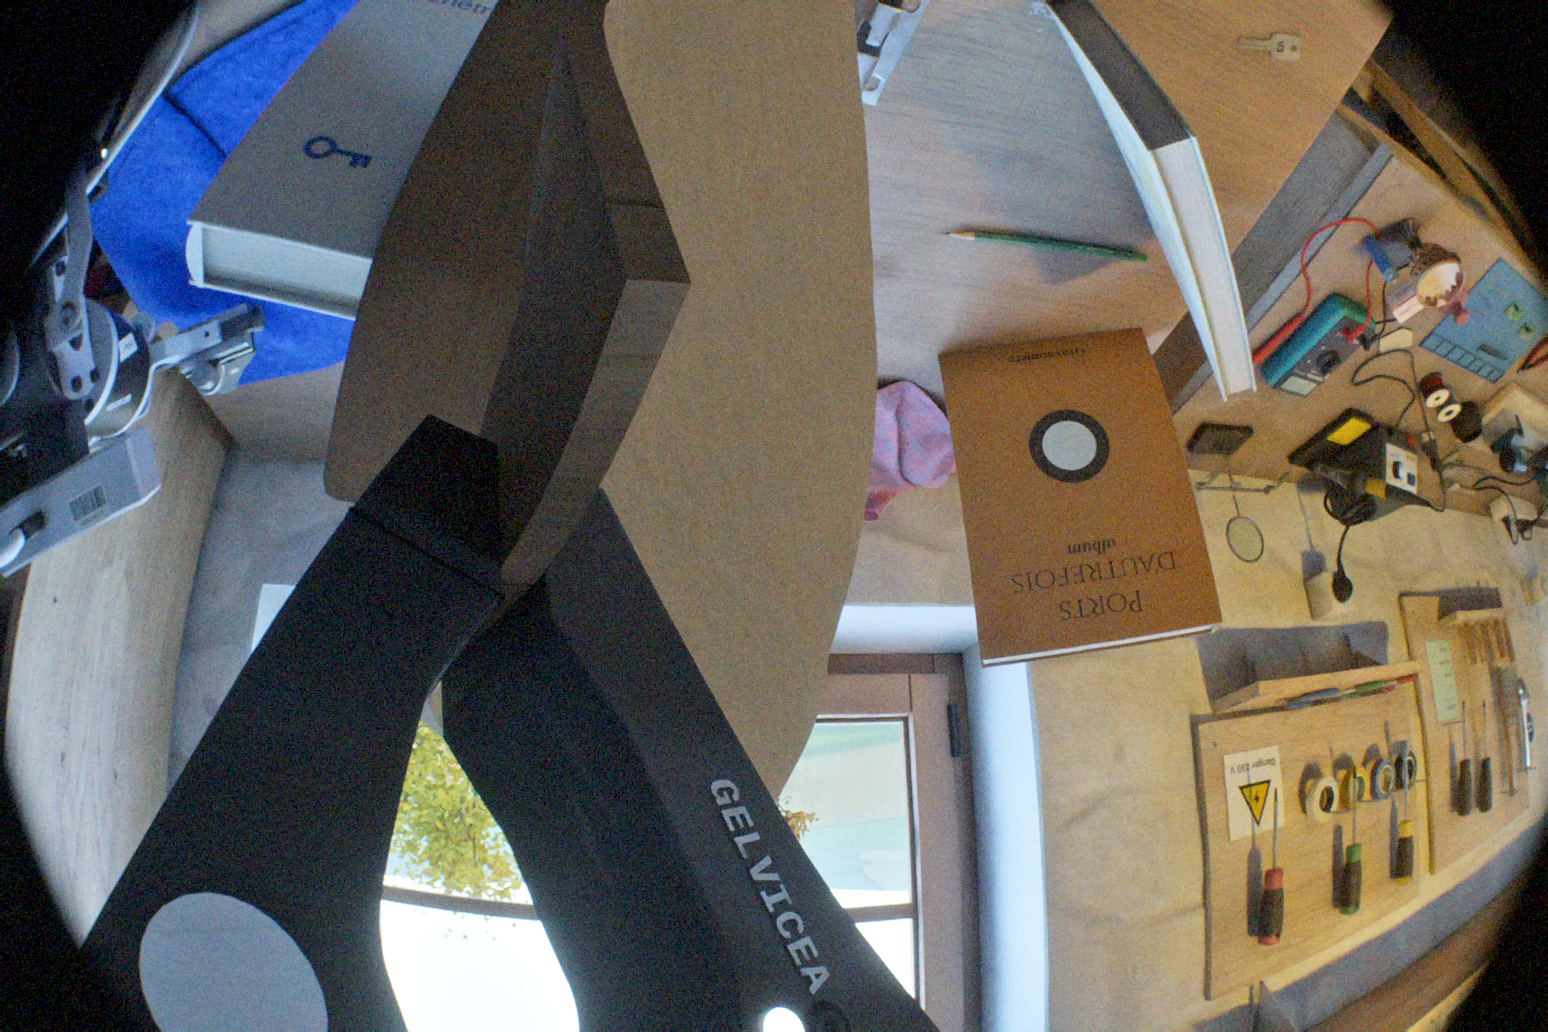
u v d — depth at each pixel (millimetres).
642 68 81
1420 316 587
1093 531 556
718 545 148
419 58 190
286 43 285
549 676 66
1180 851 741
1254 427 846
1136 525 547
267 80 305
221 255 148
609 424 51
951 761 931
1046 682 804
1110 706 804
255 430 688
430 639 52
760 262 129
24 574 359
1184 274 370
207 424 689
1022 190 472
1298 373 676
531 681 67
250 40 270
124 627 525
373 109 174
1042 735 778
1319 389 752
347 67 172
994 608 558
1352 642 890
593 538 76
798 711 201
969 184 471
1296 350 654
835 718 957
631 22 73
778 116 115
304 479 767
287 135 154
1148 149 257
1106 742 784
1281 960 677
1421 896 744
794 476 163
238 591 703
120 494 173
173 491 624
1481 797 779
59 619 408
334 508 764
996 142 433
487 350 184
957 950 832
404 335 170
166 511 611
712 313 123
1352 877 686
